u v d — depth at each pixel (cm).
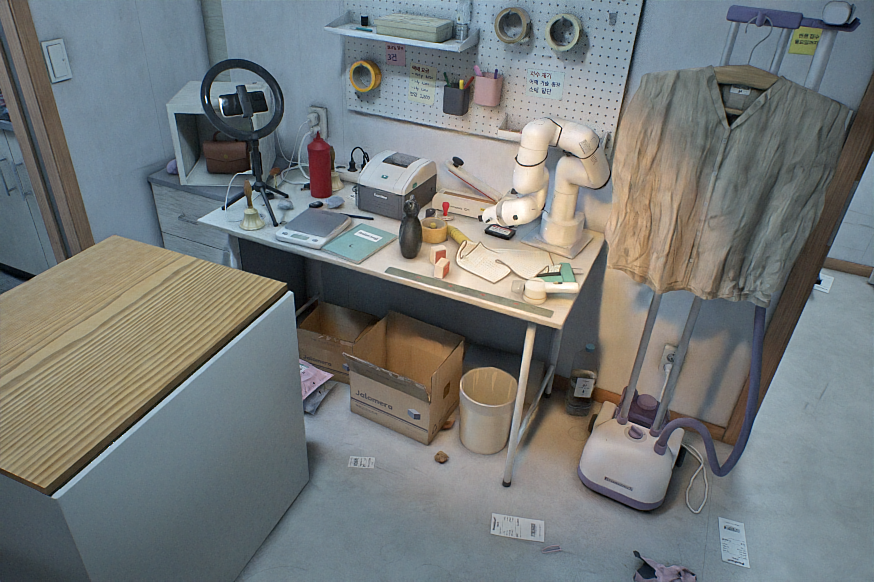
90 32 204.3
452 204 221.6
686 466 227.7
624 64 188.4
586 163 177.9
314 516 202.1
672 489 218.5
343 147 247.3
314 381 241.4
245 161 239.8
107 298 161.9
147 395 133.1
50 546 125.2
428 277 186.3
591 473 210.8
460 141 225.1
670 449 209.1
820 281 319.6
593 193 213.8
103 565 128.6
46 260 282.9
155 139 240.0
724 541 201.8
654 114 155.9
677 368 193.5
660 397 226.7
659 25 181.4
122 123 224.6
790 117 142.1
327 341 245.7
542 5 190.0
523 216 181.3
